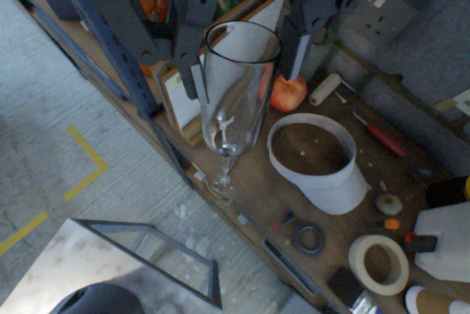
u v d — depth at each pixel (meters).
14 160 1.368
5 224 1.255
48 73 1.570
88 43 0.598
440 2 0.374
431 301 0.403
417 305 0.421
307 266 0.465
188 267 1.254
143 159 1.428
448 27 0.388
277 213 0.494
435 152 0.562
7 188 1.315
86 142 1.435
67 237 0.540
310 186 0.465
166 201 1.357
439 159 0.567
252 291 1.240
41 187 1.330
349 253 0.476
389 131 0.580
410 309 0.435
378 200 0.499
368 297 0.440
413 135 0.574
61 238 0.538
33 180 1.340
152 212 1.331
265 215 0.491
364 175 0.537
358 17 0.446
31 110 1.476
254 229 0.892
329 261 0.471
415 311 0.426
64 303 0.456
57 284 0.509
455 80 0.432
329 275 0.462
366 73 0.551
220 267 1.266
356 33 0.504
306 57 0.149
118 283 0.518
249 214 0.489
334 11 0.125
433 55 0.430
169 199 1.362
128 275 0.524
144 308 0.506
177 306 0.512
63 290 0.506
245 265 1.278
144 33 0.098
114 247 0.540
